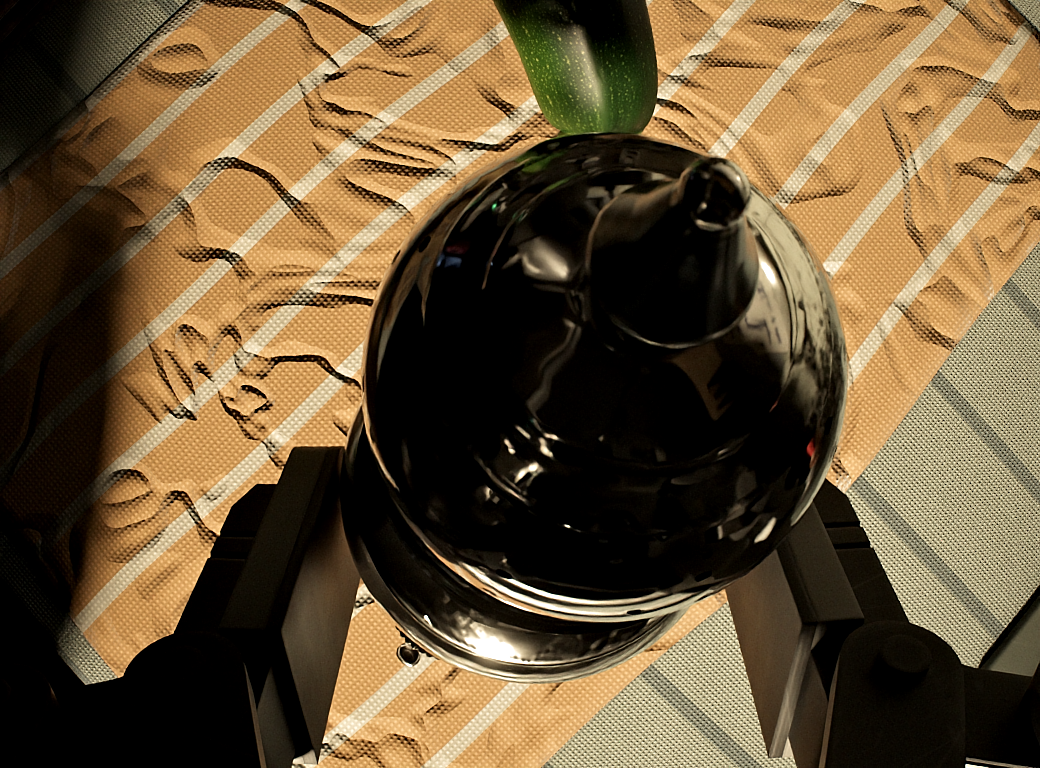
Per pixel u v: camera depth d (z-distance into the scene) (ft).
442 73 1.000
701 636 0.949
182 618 0.290
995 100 1.016
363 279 0.975
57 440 0.946
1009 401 0.984
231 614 0.274
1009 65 1.022
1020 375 0.987
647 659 0.940
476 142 0.993
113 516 0.940
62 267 0.966
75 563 0.933
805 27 1.019
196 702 0.236
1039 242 1.004
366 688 0.930
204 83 0.991
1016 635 0.939
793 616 0.275
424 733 0.926
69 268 0.966
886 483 0.970
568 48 0.636
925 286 0.989
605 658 0.324
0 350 0.954
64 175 0.976
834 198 0.998
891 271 0.990
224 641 0.259
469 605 0.197
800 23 1.019
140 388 0.956
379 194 0.984
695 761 0.935
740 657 0.948
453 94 0.998
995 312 0.994
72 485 0.942
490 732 0.928
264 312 0.968
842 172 1.001
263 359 0.963
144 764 0.214
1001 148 1.010
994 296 0.996
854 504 0.967
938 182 1.003
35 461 0.943
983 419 0.981
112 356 0.959
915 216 0.997
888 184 1.001
